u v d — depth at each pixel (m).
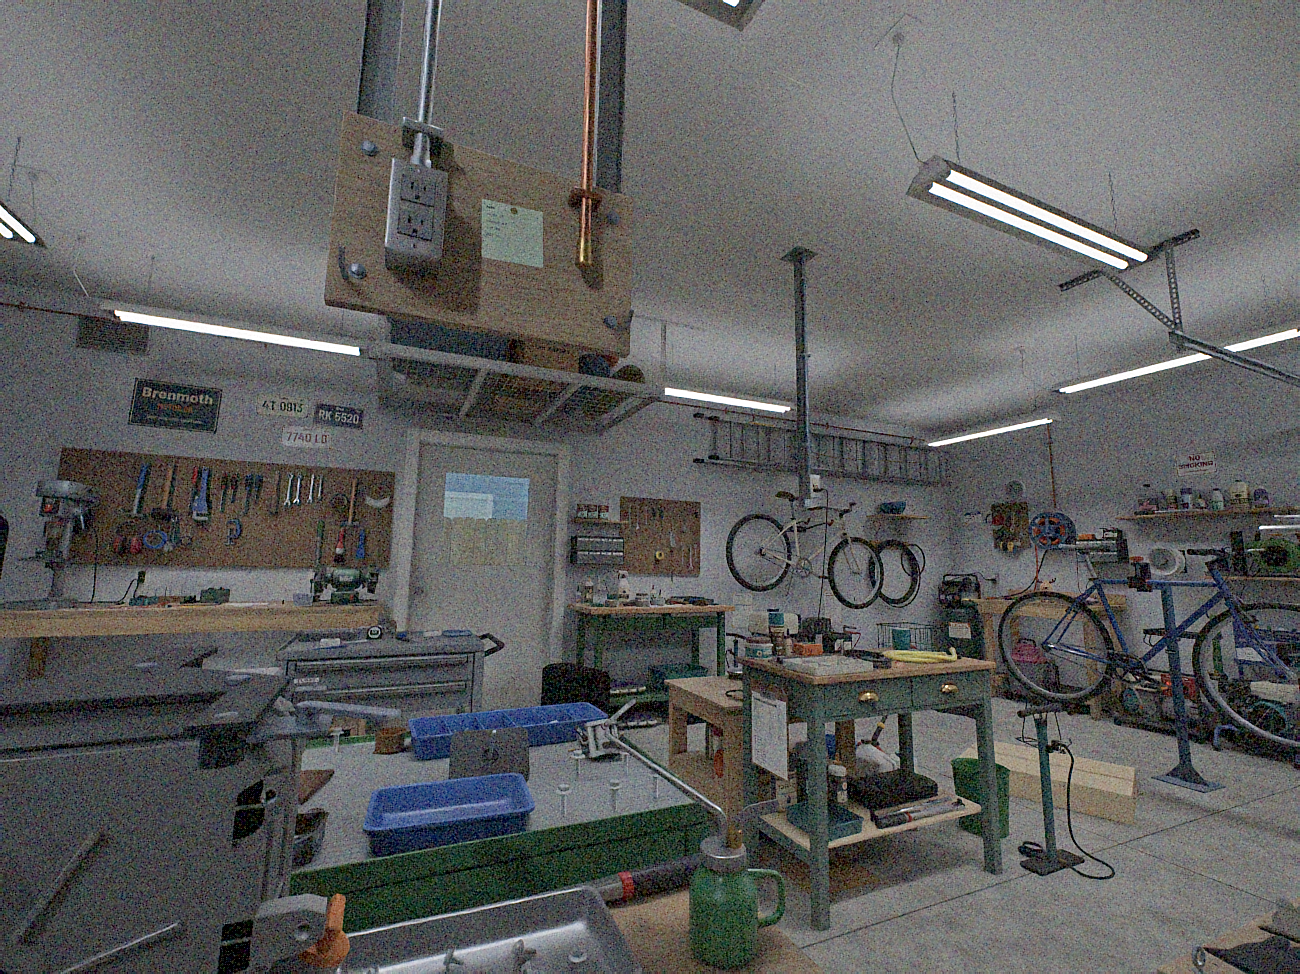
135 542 3.344
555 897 0.573
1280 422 4.042
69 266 3.118
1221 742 3.980
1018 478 5.711
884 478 5.979
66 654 3.237
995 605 5.274
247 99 1.962
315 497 3.825
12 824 0.216
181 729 0.246
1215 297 3.247
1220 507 4.227
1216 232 2.630
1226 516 4.266
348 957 0.499
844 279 3.116
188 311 3.663
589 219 0.727
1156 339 3.843
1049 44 1.706
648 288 3.255
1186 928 1.885
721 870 0.547
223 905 0.238
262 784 0.249
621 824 0.707
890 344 4.007
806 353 2.769
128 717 0.239
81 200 2.536
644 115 2.002
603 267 0.755
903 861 2.286
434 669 2.007
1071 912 1.963
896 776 2.428
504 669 4.304
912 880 2.147
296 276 3.185
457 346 3.196
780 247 2.814
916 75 1.821
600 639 4.009
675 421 5.087
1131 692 4.391
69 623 2.787
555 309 0.719
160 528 3.463
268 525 3.695
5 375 3.277
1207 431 4.403
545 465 4.639
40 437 3.306
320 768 0.888
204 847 0.238
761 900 2.002
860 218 2.570
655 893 0.646
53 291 3.412
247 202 2.530
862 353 4.183
